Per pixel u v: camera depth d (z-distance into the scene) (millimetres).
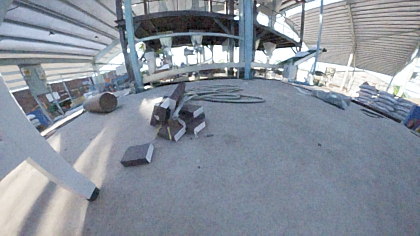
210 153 272
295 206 123
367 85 1350
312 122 398
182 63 8316
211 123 419
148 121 458
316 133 315
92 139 303
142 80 1616
